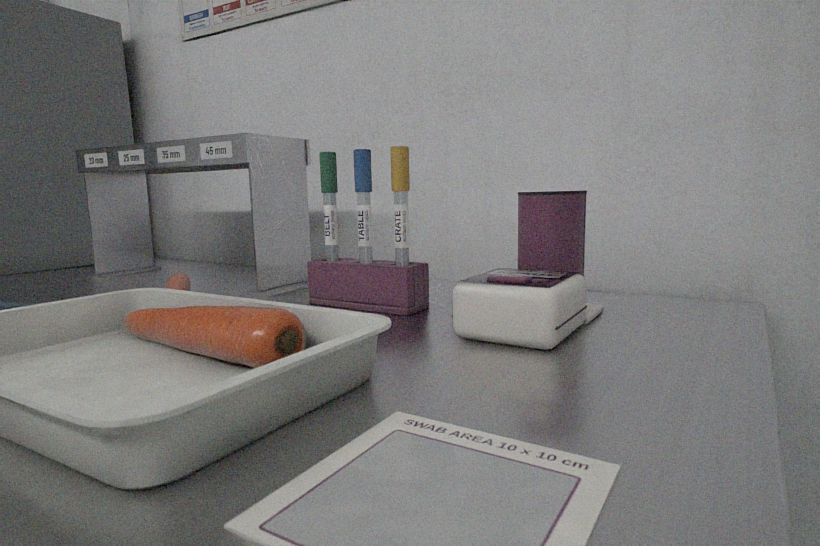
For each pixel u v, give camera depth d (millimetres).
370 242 583
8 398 244
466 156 737
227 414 253
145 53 1074
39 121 943
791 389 577
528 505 213
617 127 630
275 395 279
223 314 392
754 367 372
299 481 234
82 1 1159
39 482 244
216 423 248
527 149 690
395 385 350
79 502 227
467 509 211
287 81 889
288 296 667
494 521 203
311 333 399
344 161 850
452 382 353
